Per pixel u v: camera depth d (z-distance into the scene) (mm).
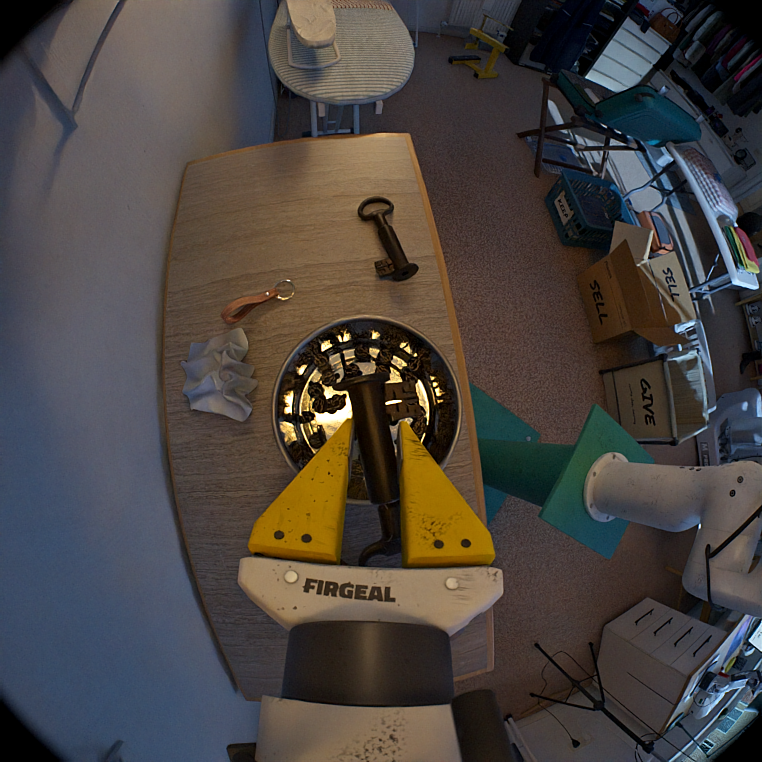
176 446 365
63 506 167
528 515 1235
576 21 1059
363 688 63
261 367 394
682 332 1376
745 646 486
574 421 1318
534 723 987
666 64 1271
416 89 1533
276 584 102
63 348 198
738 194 1402
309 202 433
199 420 374
